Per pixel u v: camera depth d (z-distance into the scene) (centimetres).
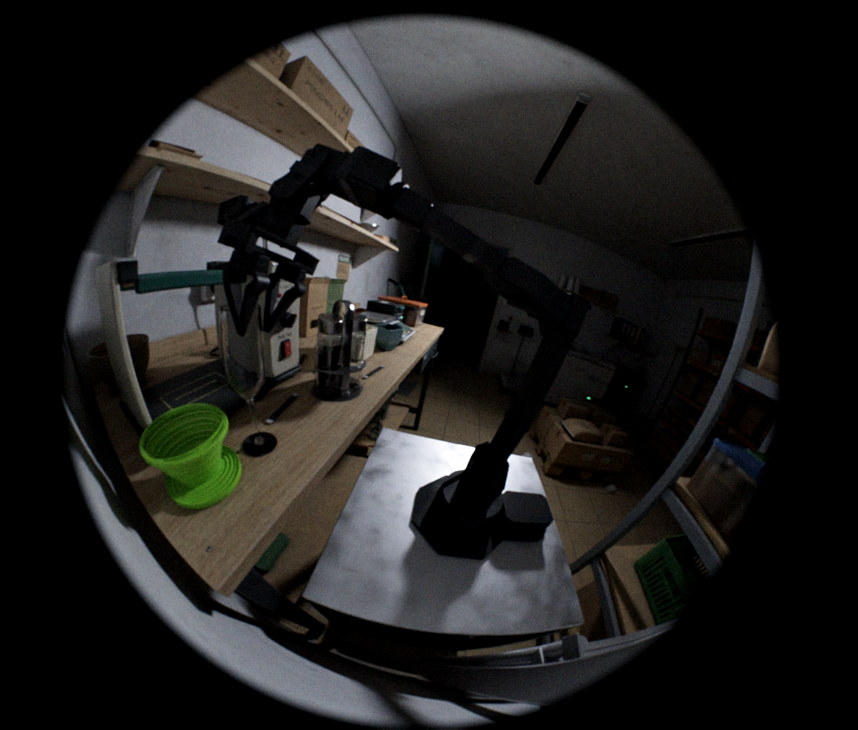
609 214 157.8
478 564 30.1
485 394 281.4
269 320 24.2
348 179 15.2
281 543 58.0
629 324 248.5
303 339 78.2
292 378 49.9
